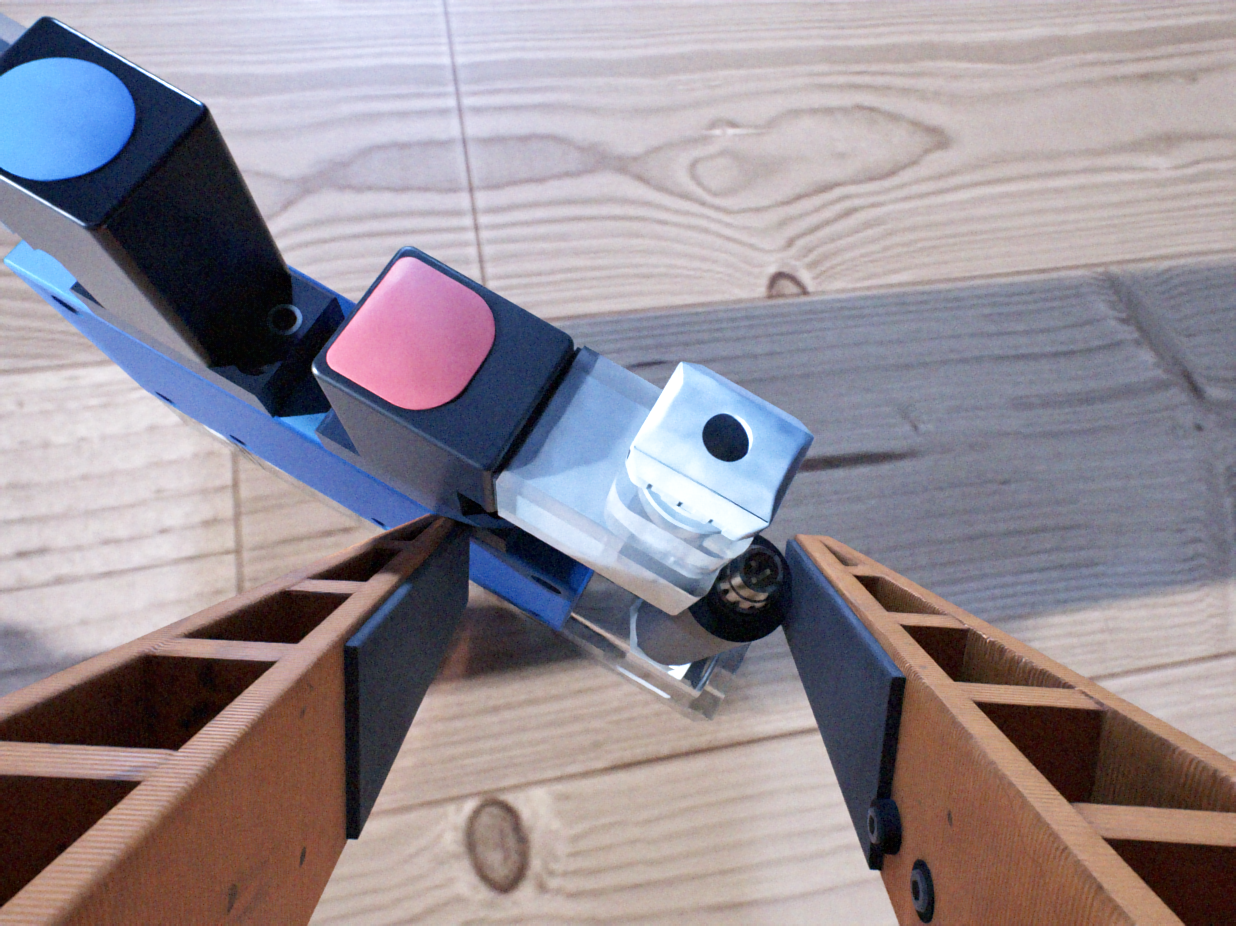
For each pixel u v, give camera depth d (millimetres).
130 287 78
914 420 175
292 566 151
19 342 157
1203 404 185
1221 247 199
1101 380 184
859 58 202
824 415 173
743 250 183
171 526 151
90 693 50
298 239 170
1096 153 202
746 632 93
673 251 180
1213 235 199
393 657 69
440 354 73
